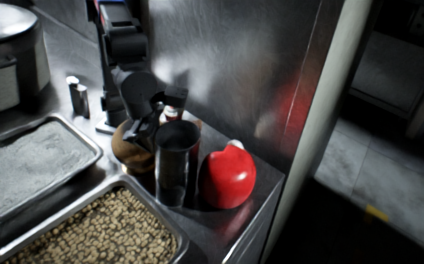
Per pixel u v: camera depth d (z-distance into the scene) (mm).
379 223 1668
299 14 655
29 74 865
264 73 772
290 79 730
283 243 1458
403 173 2082
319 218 1624
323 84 751
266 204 725
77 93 813
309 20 646
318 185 1835
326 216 1644
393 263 1471
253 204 699
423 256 1536
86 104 835
